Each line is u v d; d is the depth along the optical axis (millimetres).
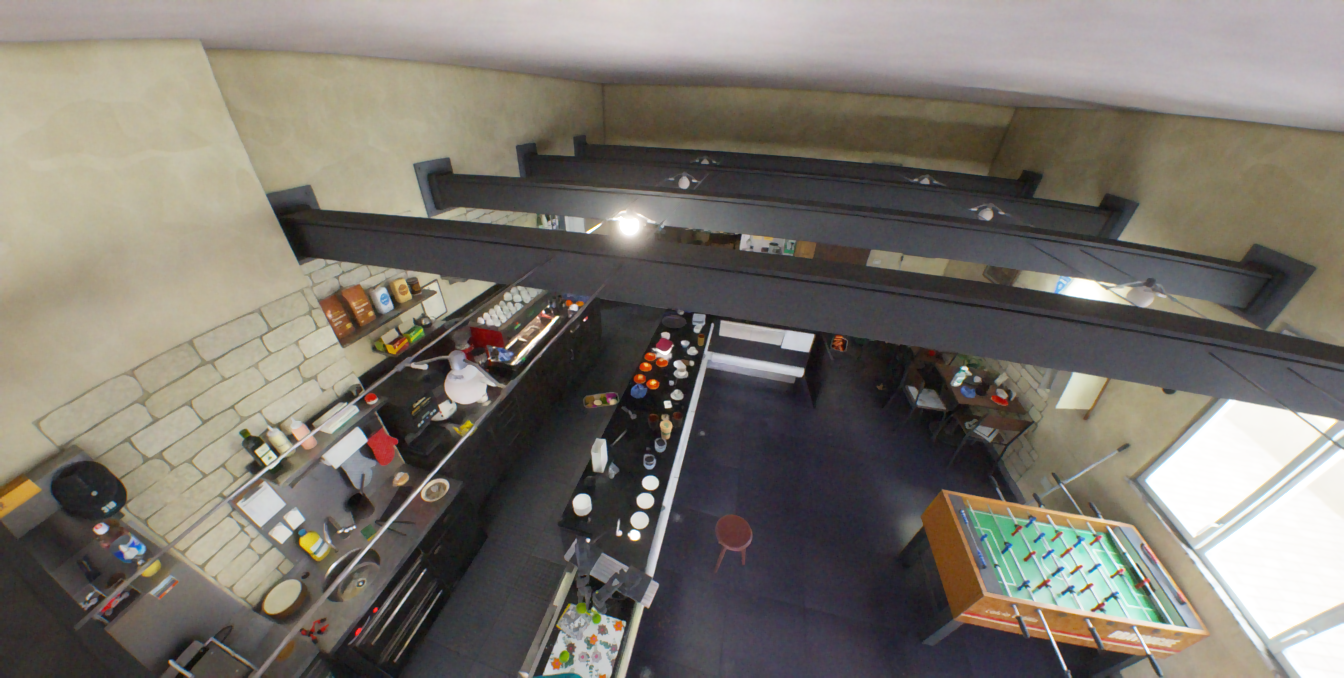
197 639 1523
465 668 2341
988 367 4282
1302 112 1249
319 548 2029
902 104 4664
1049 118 3755
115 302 1175
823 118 4994
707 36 1621
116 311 1181
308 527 2028
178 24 1001
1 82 792
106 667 322
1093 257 1877
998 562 2253
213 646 1458
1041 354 1234
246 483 594
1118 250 1916
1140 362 1149
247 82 1631
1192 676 1785
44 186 939
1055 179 3604
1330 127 1390
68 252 1029
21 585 366
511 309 3520
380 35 1549
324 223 1770
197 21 1006
